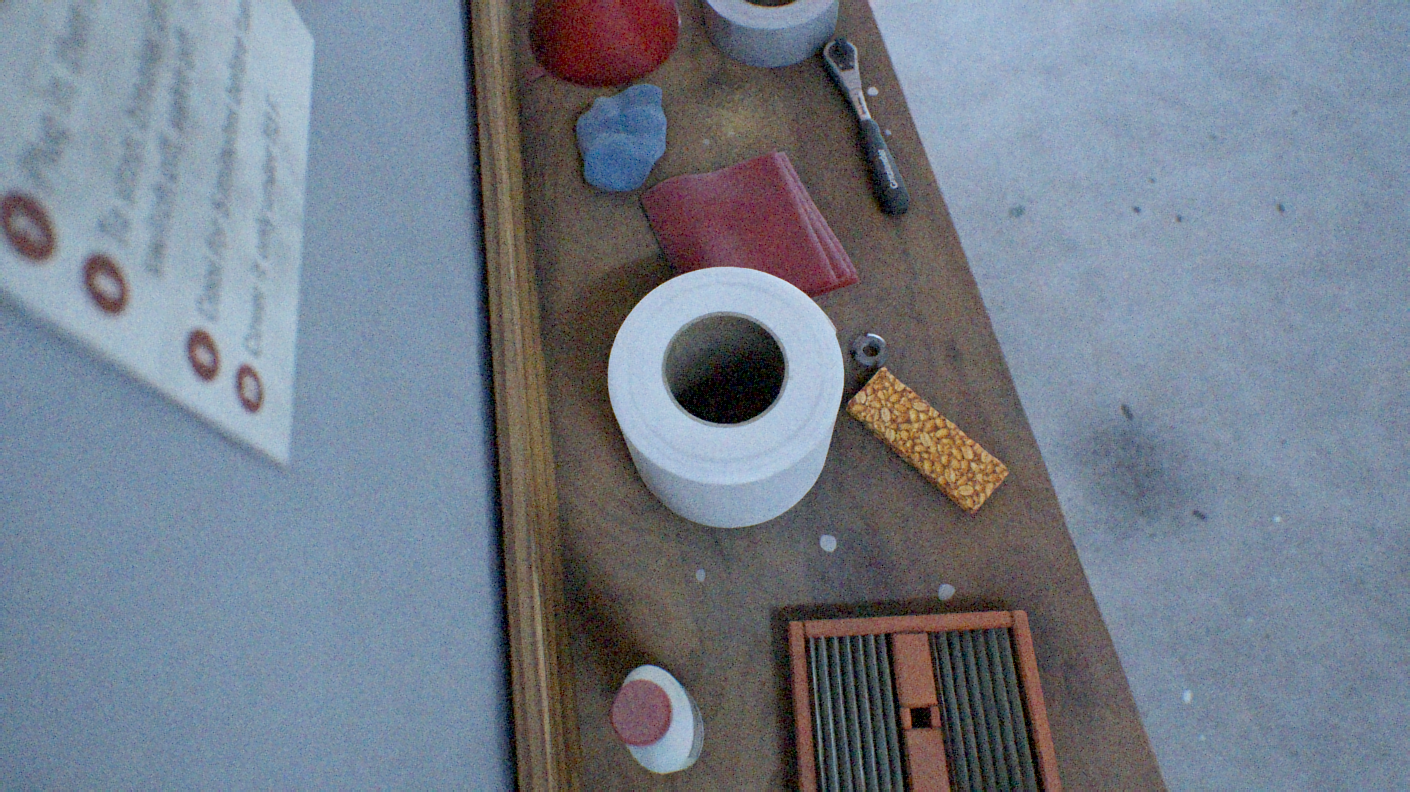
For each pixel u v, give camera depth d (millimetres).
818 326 524
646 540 573
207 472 225
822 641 521
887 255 671
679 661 537
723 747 513
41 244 176
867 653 525
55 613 165
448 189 546
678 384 573
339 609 287
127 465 194
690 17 802
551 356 641
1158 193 1777
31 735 155
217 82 263
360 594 305
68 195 187
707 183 691
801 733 494
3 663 152
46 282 176
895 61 1979
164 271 218
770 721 518
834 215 690
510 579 475
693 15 803
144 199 215
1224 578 1413
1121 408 1559
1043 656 529
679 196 677
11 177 171
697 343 554
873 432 596
